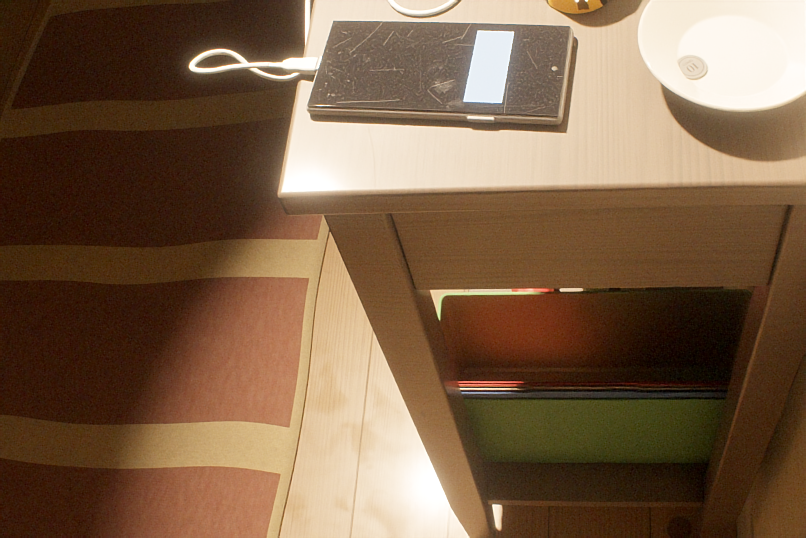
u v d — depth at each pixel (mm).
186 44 1796
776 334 702
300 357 1430
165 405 1429
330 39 619
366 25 620
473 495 1064
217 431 1393
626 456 1085
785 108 549
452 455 962
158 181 1642
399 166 571
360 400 1389
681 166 541
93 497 1373
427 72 592
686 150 546
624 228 612
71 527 1355
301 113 604
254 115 1679
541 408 986
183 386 1440
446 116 577
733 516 1072
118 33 1844
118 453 1402
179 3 1856
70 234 1617
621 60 585
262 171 1614
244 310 1485
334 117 598
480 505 1093
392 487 1318
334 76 602
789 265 621
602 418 997
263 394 1409
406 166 571
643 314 1049
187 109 1713
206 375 1442
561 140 562
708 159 540
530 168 556
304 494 1332
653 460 1090
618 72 581
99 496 1373
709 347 1103
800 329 693
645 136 555
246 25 1794
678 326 1066
